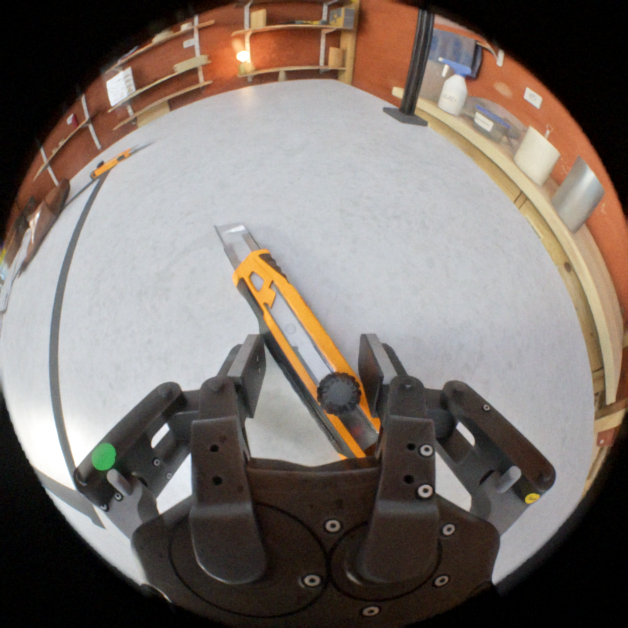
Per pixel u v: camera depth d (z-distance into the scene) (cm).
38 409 7.8
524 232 18.3
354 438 9.8
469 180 20.7
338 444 9.7
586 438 8.2
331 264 14.7
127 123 79.3
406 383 7.1
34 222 12.2
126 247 15.3
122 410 10.4
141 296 13.5
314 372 11.0
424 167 20.5
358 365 11.8
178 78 69.9
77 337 11.9
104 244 15.6
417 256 15.3
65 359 11.0
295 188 17.6
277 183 17.8
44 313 12.3
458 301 14.1
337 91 33.6
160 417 5.4
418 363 12.5
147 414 5.3
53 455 6.3
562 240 24.3
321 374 10.9
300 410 11.4
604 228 19.6
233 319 13.1
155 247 15.2
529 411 11.0
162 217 16.5
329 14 42.0
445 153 23.1
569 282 26.9
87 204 19.2
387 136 23.2
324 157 19.8
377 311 13.6
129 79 37.7
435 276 14.8
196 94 93.3
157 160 21.3
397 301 13.9
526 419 10.8
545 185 29.6
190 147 21.9
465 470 5.2
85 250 15.5
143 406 5.6
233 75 90.6
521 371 12.2
